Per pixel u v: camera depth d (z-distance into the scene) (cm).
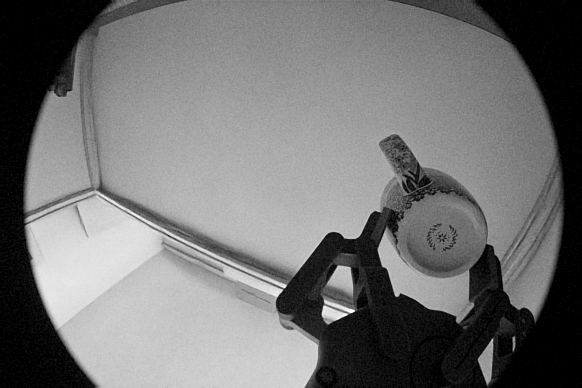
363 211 44.6
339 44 33.9
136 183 67.9
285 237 54.0
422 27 28.1
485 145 31.6
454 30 26.2
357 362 7.0
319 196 46.7
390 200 16.0
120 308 140.1
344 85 36.5
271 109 42.8
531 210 31.4
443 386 5.7
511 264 33.5
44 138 49.9
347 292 54.3
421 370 6.4
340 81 36.5
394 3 27.9
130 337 122.6
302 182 46.8
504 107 27.8
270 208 52.2
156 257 203.2
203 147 52.1
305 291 9.5
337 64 35.5
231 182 53.2
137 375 100.9
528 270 30.7
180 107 49.9
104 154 69.9
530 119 26.3
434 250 11.7
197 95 47.0
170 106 50.8
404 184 13.6
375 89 35.1
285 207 50.6
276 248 56.5
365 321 8.3
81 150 67.1
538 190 29.6
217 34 39.7
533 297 26.9
